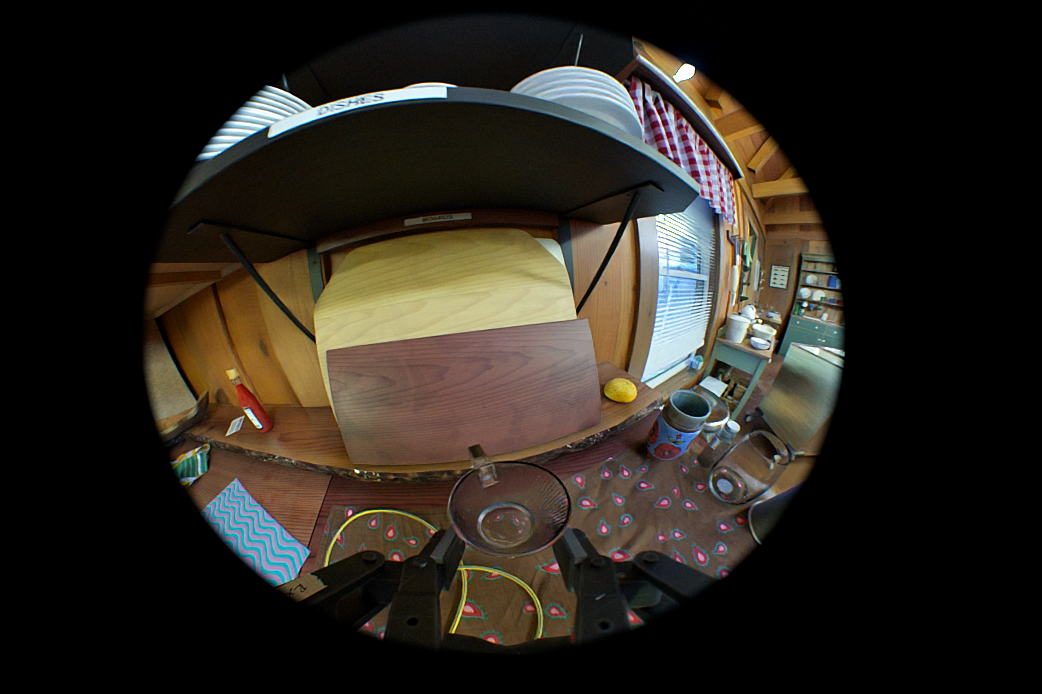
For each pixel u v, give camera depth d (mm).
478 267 302
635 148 80
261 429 207
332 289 253
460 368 266
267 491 117
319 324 248
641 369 586
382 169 112
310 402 346
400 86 136
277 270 237
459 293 297
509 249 313
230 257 111
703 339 817
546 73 57
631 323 519
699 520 77
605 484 196
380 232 260
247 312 241
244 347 258
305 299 280
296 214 122
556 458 266
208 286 157
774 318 904
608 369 463
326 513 133
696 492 115
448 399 256
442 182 169
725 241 573
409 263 281
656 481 166
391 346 253
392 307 276
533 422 270
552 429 273
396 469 222
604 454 255
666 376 797
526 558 109
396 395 243
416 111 54
